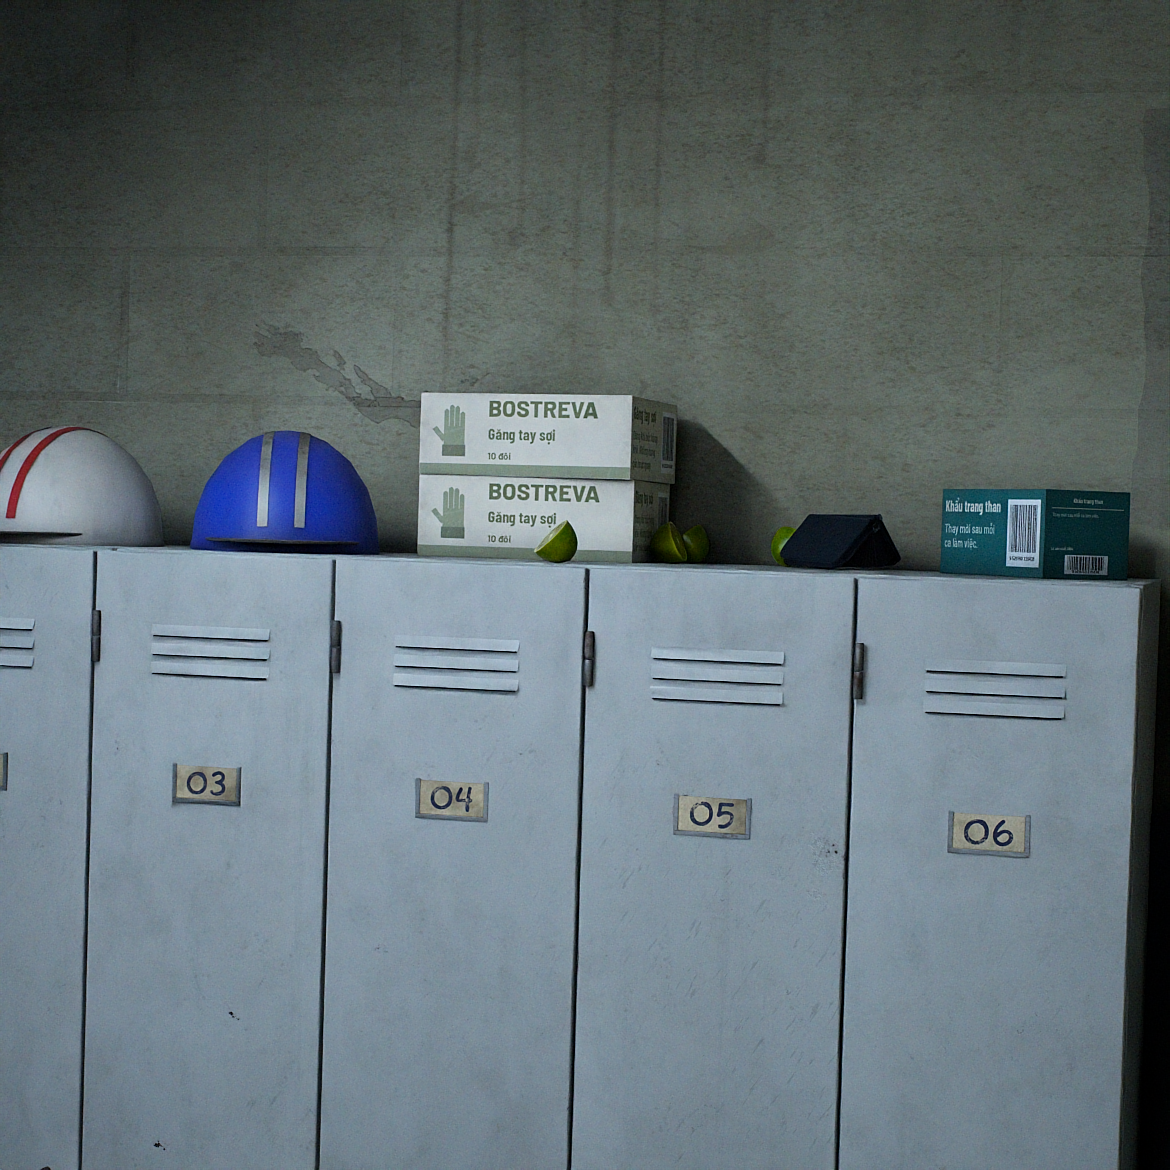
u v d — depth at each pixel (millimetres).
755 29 3068
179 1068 2808
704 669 2630
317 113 3230
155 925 2813
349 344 3224
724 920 2630
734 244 3081
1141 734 2589
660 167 3105
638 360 3118
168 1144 2814
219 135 3269
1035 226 2978
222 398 3275
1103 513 2724
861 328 3039
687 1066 2644
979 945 2556
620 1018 2663
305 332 3241
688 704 2636
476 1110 2711
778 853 2612
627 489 2877
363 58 3211
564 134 3138
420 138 3192
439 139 3184
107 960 2830
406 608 2722
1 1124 2872
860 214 3036
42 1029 2855
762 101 3067
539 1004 2688
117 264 3313
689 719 2636
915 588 2567
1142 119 2941
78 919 2839
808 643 2599
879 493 3037
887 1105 2586
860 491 3043
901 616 2571
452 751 2710
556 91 3140
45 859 2849
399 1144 2736
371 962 2741
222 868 2788
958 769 2558
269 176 3250
